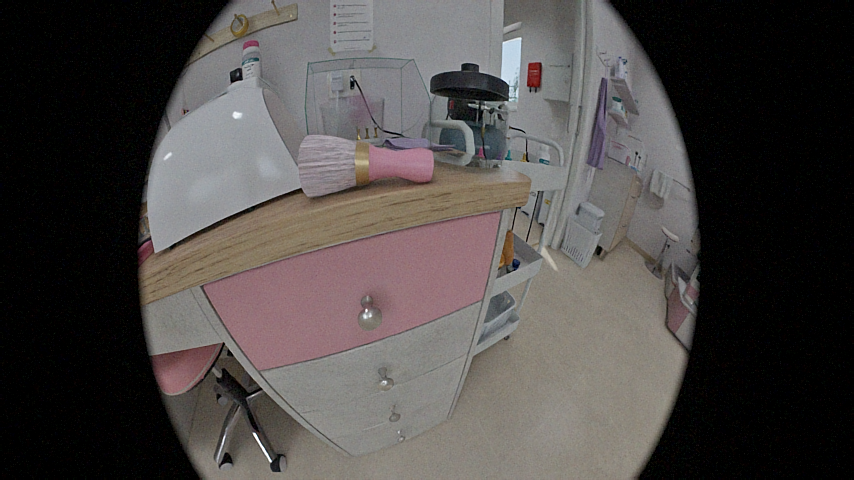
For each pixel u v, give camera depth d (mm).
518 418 604
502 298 832
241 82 98
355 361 240
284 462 426
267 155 113
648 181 1263
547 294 1127
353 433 367
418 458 528
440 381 382
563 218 1403
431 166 135
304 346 194
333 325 197
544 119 1730
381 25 430
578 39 716
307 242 117
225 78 289
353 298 192
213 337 133
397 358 274
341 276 175
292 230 109
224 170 93
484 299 293
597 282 1187
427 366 323
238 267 99
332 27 378
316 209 111
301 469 439
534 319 981
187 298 103
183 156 68
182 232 82
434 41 511
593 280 1209
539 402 635
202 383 525
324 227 118
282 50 348
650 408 399
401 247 188
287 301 161
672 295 791
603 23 588
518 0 1329
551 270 1322
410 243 190
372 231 135
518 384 714
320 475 441
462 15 480
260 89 109
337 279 174
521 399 661
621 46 737
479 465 495
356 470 479
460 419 631
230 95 90
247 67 258
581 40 699
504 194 169
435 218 151
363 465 496
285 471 414
